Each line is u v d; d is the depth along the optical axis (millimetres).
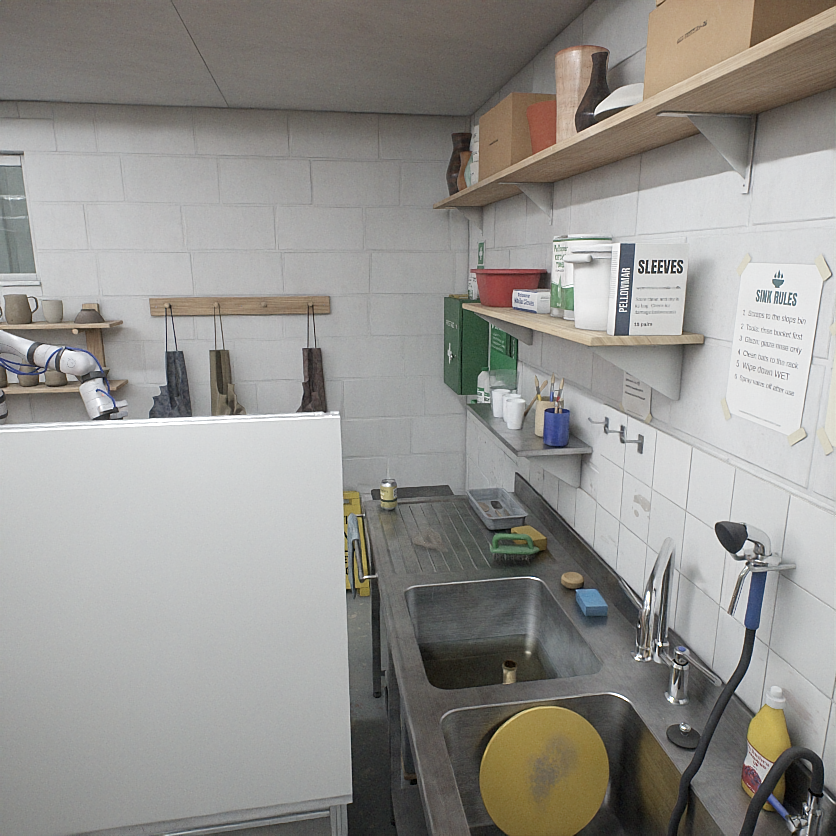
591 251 1409
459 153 2989
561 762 1427
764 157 1179
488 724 1423
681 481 1476
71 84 2687
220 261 3251
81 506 963
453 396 3611
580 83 1632
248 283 3297
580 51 1610
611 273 1358
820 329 1065
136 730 1062
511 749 1410
